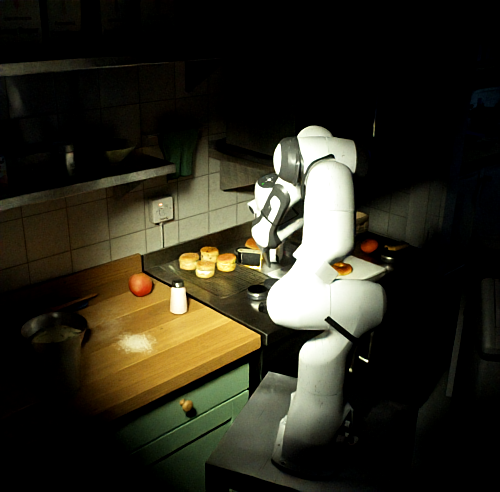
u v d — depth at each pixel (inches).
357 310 51.27
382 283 91.26
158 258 93.61
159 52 71.82
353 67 95.51
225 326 77.61
